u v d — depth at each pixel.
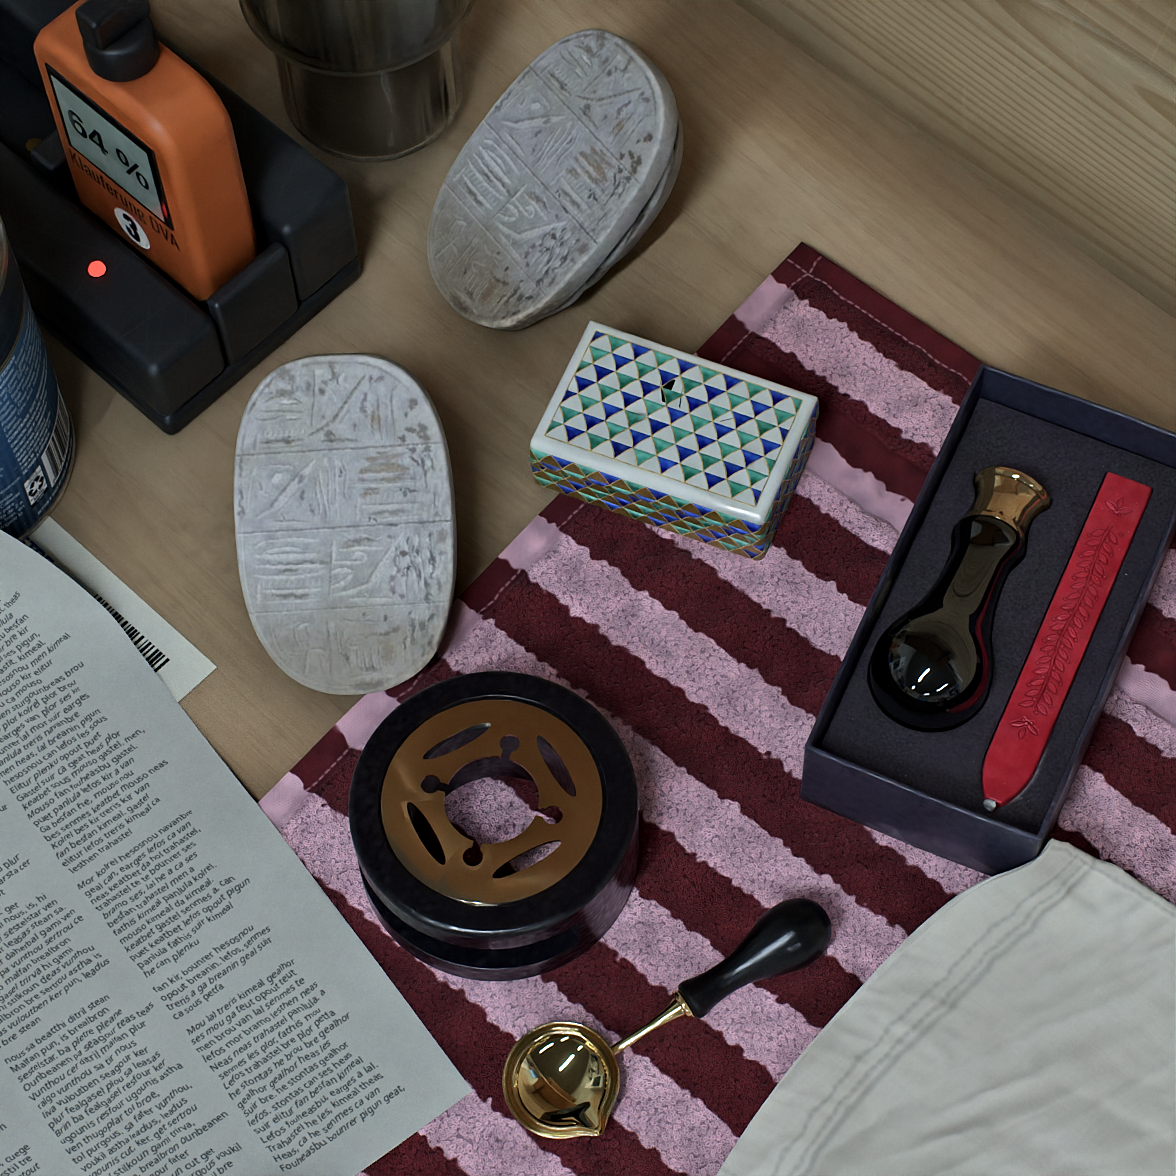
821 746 0.875
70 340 0.968
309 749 0.907
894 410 0.954
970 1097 0.842
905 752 0.873
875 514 0.936
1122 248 0.967
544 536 0.935
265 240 0.950
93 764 0.905
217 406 0.967
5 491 0.917
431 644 0.897
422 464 0.890
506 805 0.892
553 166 0.951
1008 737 0.873
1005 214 0.995
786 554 0.930
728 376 0.928
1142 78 0.895
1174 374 0.963
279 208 0.937
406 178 1.009
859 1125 0.839
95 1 0.856
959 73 0.967
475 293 0.965
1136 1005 0.854
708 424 0.920
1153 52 0.882
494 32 1.038
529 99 0.959
